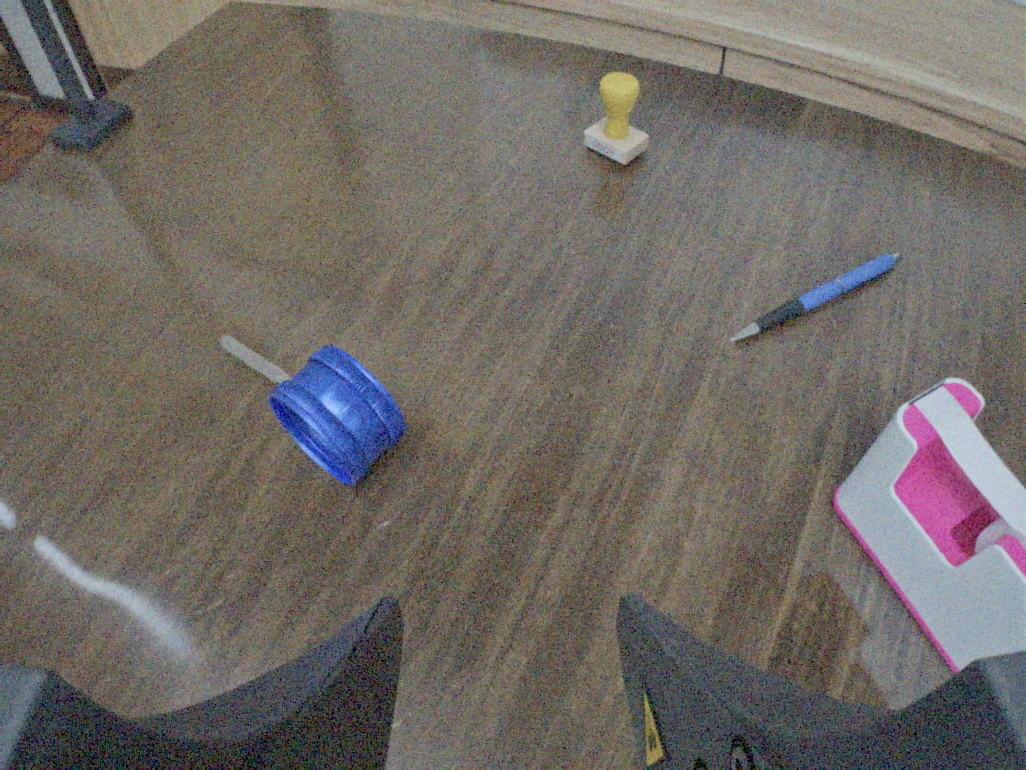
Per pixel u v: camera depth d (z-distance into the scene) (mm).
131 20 1630
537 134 510
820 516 328
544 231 448
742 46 627
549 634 304
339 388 315
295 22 651
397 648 140
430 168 492
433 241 448
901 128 506
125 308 433
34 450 372
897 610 298
